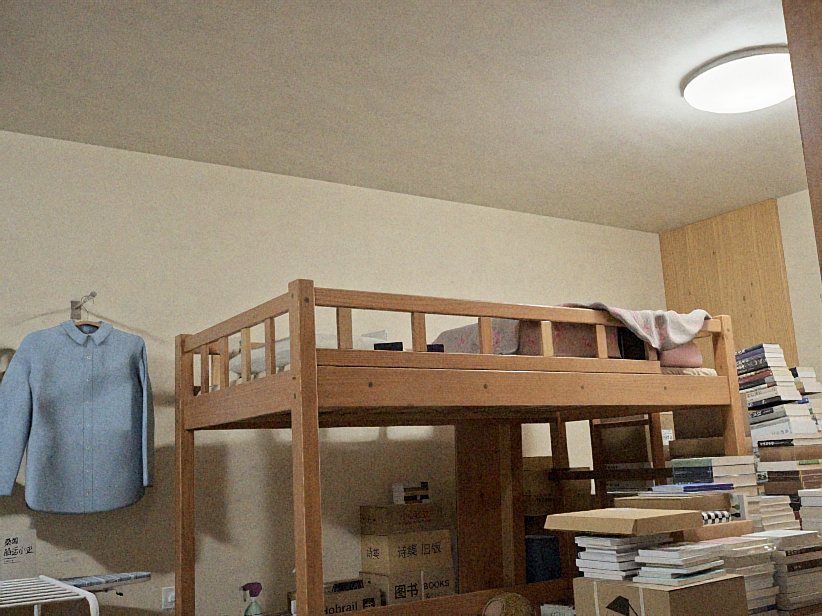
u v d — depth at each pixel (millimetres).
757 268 5248
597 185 4791
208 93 3395
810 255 5016
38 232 3651
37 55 3026
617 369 3355
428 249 4786
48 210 3690
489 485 4366
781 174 4765
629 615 2397
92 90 3317
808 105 1083
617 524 2543
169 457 3783
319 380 2624
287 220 4326
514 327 3168
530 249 5216
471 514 4259
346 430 4293
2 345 3493
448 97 3546
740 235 5362
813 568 2774
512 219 5179
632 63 3325
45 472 3238
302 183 4414
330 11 2837
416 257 4730
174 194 4019
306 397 2578
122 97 3391
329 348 2668
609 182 4749
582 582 2555
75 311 3670
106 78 3225
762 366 4066
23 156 3673
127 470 3438
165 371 3843
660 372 3490
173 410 3831
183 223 4017
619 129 3988
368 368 2728
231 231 4145
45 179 3707
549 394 3133
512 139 4043
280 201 4323
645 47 3200
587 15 2947
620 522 2537
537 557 4493
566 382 3190
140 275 3860
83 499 3320
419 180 4553
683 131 4054
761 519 3254
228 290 4081
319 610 2477
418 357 2845
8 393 3293
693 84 3432
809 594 2727
